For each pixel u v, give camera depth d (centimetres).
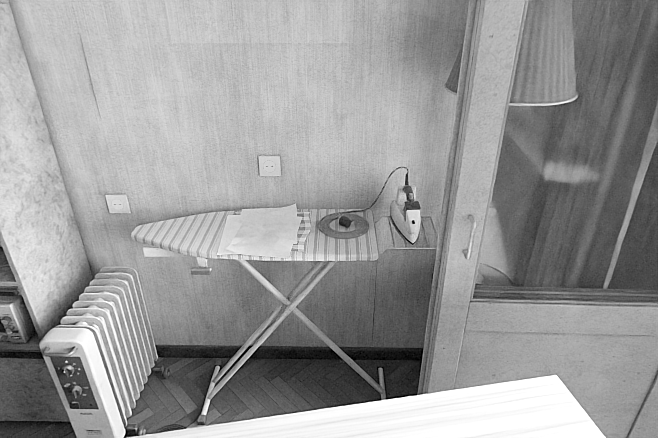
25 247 158.7
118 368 178.4
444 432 105.5
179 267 202.0
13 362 172.6
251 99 165.6
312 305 210.8
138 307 192.2
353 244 156.6
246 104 166.6
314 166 177.7
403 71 159.9
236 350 223.4
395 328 216.5
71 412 165.7
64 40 157.1
